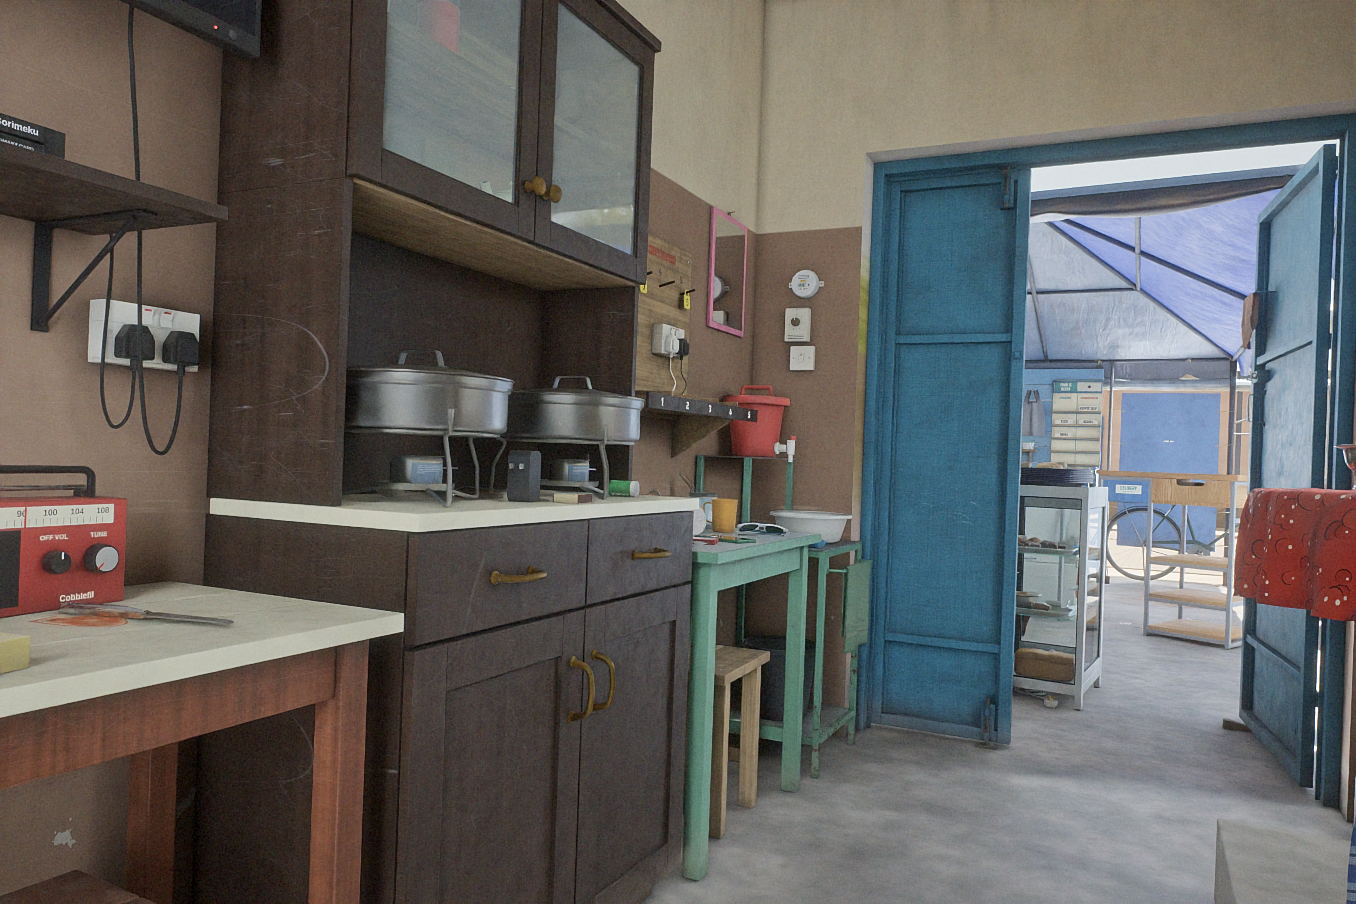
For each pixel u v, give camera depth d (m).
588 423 1.864
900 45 3.328
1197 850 2.476
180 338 1.380
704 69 3.091
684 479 2.927
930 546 3.474
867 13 3.382
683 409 2.439
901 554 3.520
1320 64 2.783
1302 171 3.196
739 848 2.381
